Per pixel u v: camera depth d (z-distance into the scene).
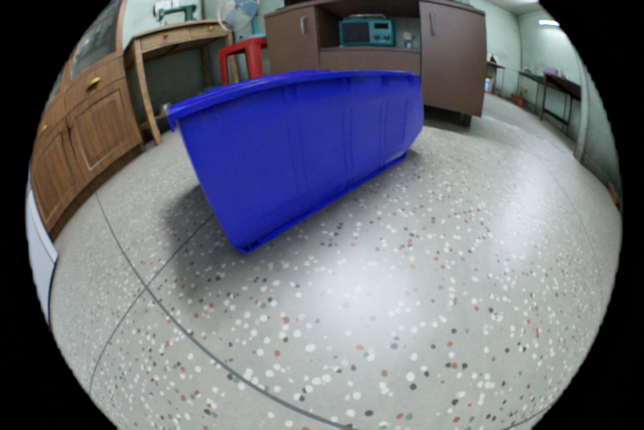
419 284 0.222
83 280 0.209
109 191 0.552
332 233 0.300
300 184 0.296
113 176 0.702
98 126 0.519
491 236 0.260
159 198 0.428
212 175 0.198
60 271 0.200
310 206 0.330
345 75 0.241
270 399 0.134
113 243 0.305
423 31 0.510
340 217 0.325
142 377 0.118
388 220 0.311
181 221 0.347
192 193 0.424
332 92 0.252
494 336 0.148
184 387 0.128
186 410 0.105
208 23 0.844
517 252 0.226
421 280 0.226
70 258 0.252
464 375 0.127
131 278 0.237
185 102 0.343
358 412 0.122
